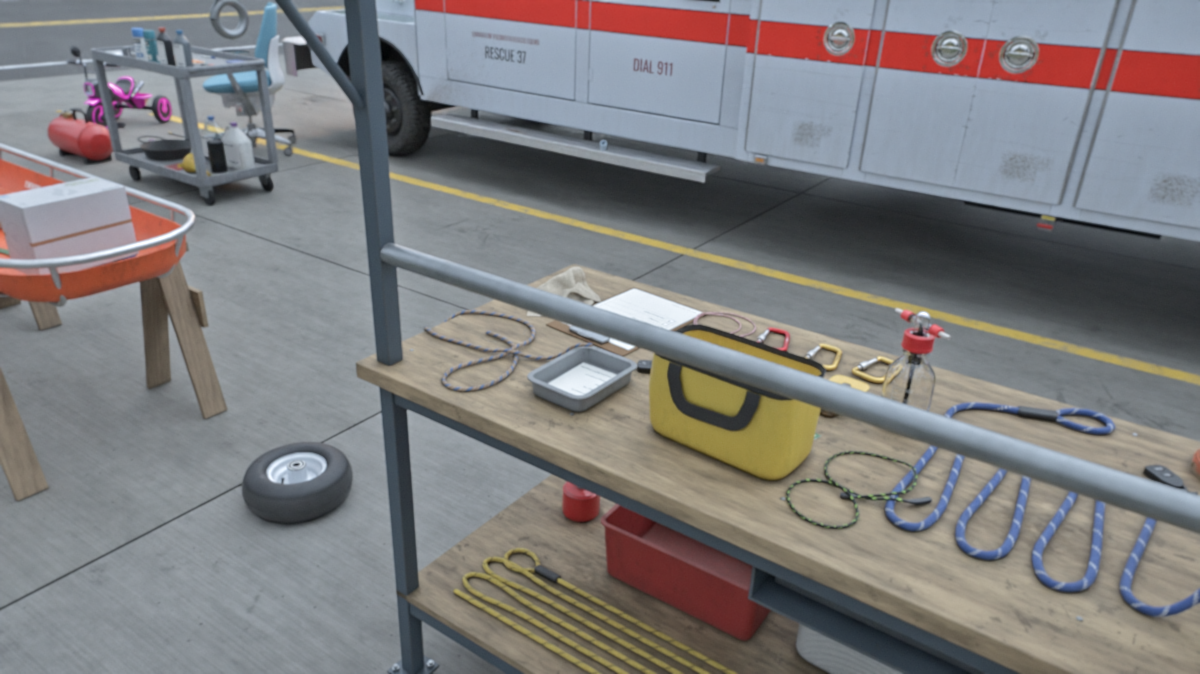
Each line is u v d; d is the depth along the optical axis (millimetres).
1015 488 1444
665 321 1997
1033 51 3789
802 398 1217
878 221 5608
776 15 4369
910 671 1321
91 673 2130
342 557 2524
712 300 4343
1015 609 1187
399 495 1903
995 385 1771
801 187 6299
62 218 2558
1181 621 1180
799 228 5433
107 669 2142
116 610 2318
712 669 1851
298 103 8488
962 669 1329
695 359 1302
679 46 4976
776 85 4488
